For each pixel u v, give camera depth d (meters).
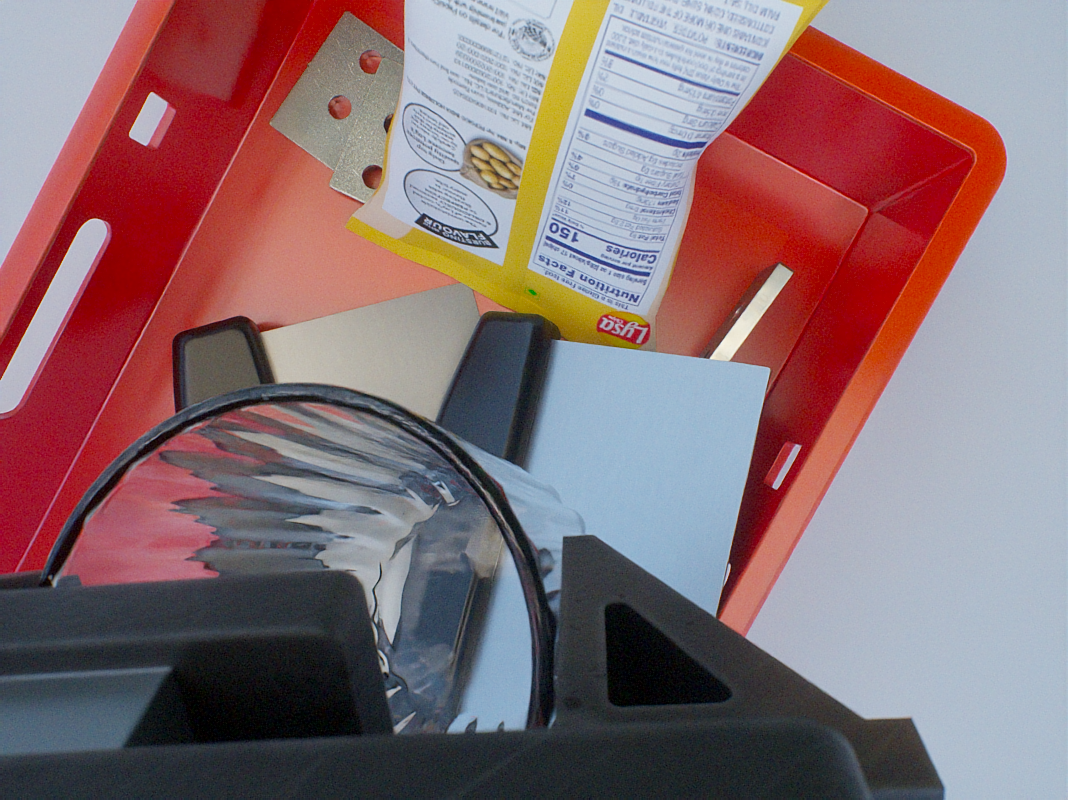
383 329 0.332
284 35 0.329
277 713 0.063
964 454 0.336
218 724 0.064
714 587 0.266
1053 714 0.338
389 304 0.332
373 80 0.323
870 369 0.261
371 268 0.339
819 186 0.332
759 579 0.264
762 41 0.232
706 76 0.236
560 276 0.308
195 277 0.340
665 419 0.286
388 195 0.312
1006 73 0.332
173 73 0.281
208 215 0.339
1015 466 0.336
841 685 0.340
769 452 0.299
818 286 0.333
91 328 0.310
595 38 0.236
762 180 0.333
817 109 0.282
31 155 0.343
